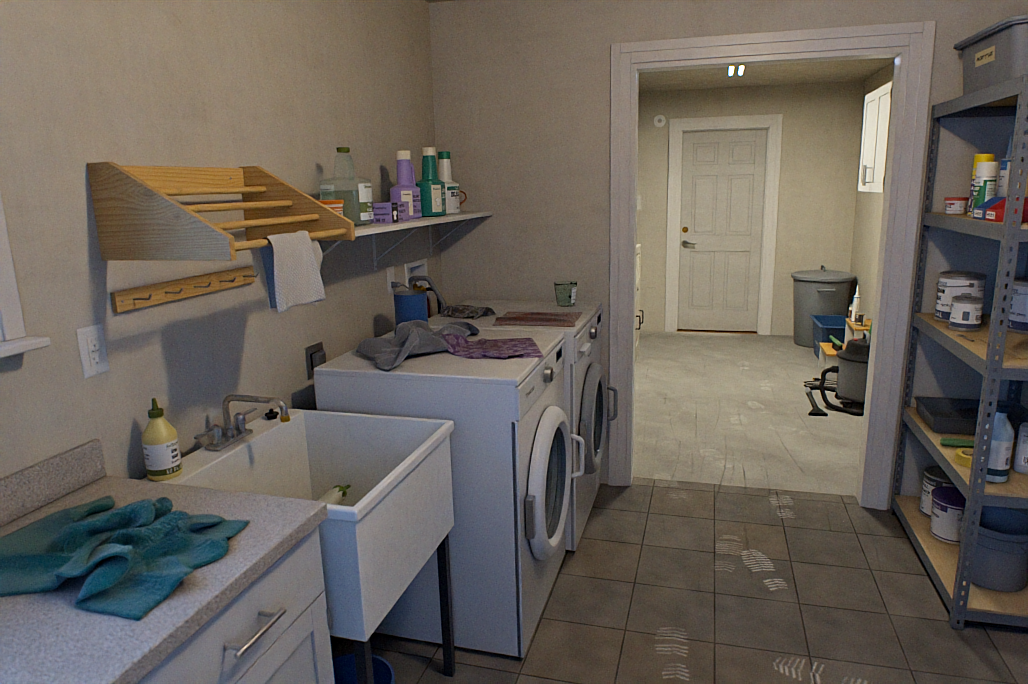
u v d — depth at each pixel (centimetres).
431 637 233.2
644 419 455.6
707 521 316.4
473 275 354.0
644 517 322.0
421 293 276.9
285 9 219.8
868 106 467.7
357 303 273.6
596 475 339.1
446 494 204.1
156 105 170.2
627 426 349.4
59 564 116.5
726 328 712.7
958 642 227.9
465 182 344.1
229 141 197.0
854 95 626.4
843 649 226.8
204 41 185.3
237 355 204.2
